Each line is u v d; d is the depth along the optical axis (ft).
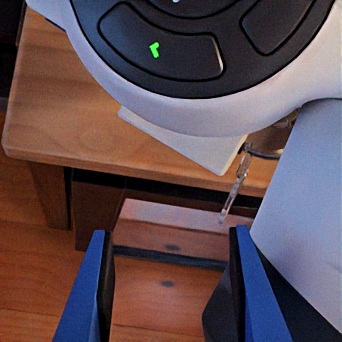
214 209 2.480
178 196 2.360
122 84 0.631
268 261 0.770
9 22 2.446
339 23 0.592
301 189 0.762
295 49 0.586
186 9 0.597
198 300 4.977
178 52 0.599
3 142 1.991
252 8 0.600
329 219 0.726
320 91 0.646
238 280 0.674
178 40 0.598
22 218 4.946
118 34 0.615
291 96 0.645
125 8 0.609
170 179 2.099
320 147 0.756
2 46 3.256
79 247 4.366
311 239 0.735
